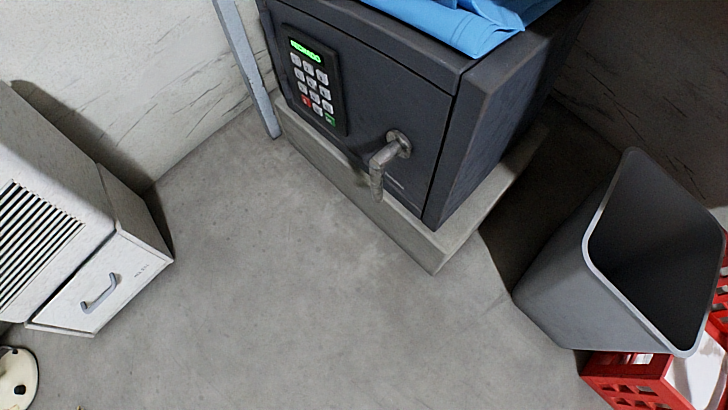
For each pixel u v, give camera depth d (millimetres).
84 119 489
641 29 479
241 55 535
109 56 456
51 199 319
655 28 452
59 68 391
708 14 352
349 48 328
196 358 544
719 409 386
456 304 580
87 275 448
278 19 398
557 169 703
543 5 281
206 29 583
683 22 398
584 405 455
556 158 717
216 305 596
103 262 465
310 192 705
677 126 532
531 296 482
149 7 454
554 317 457
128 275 538
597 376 429
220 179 733
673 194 352
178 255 648
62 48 375
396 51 273
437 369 525
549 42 264
